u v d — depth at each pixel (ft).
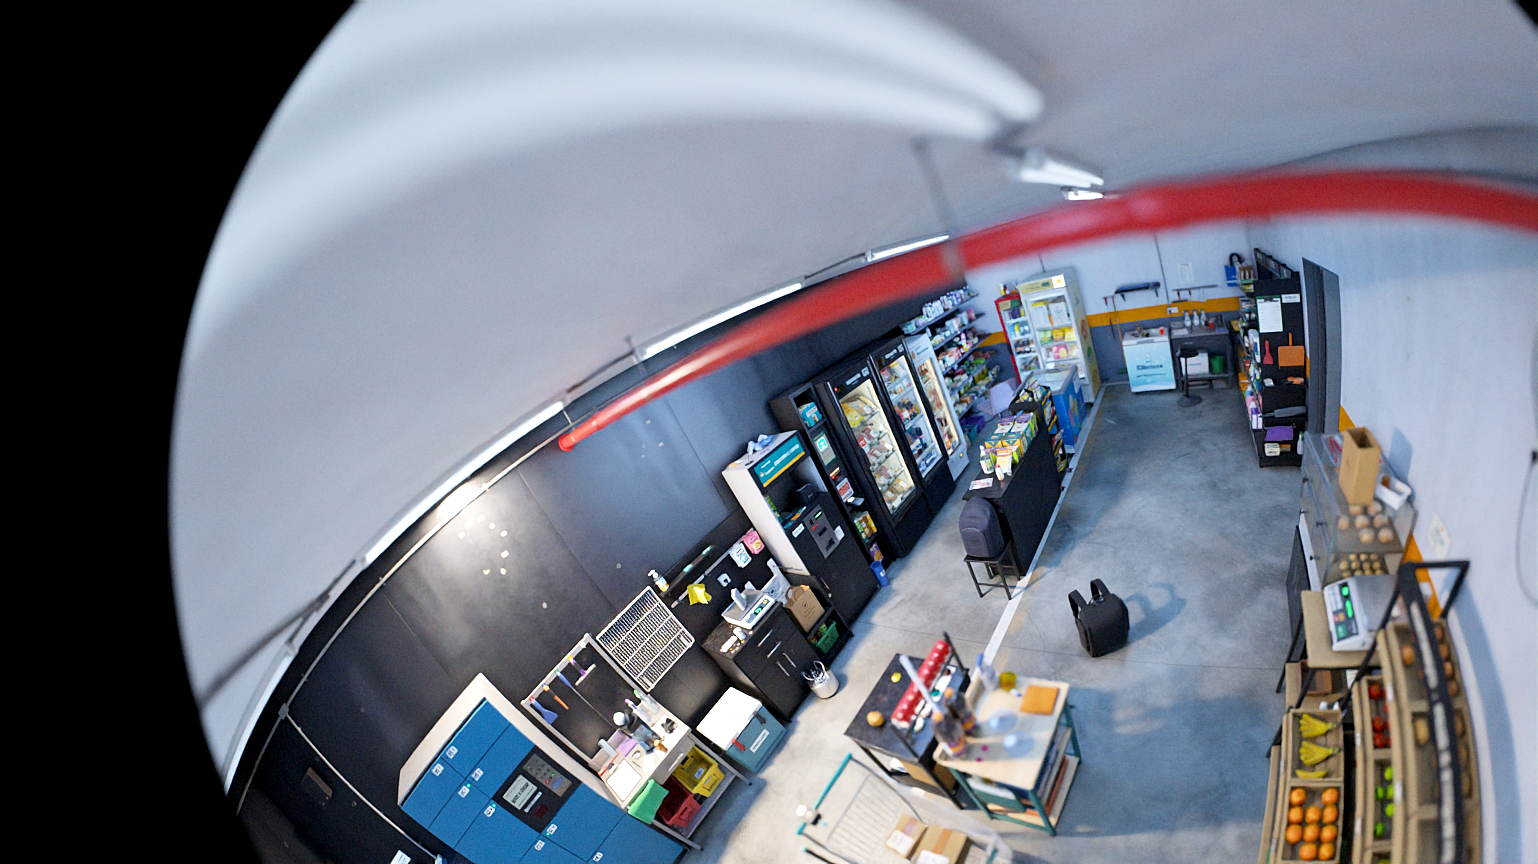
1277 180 1.329
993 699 6.576
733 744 9.186
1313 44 0.764
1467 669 2.444
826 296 2.825
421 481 2.896
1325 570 5.455
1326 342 9.124
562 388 4.934
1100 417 19.722
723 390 11.169
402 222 0.368
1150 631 9.656
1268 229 11.065
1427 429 3.757
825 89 0.726
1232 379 18.566
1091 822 6.554
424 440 1.891
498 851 4.113
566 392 5.188
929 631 12.280
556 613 7.359
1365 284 4.998
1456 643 2.796
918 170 2.736
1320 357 9.449
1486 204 0.673
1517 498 1.842
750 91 0.592
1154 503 13.440
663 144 0.914
